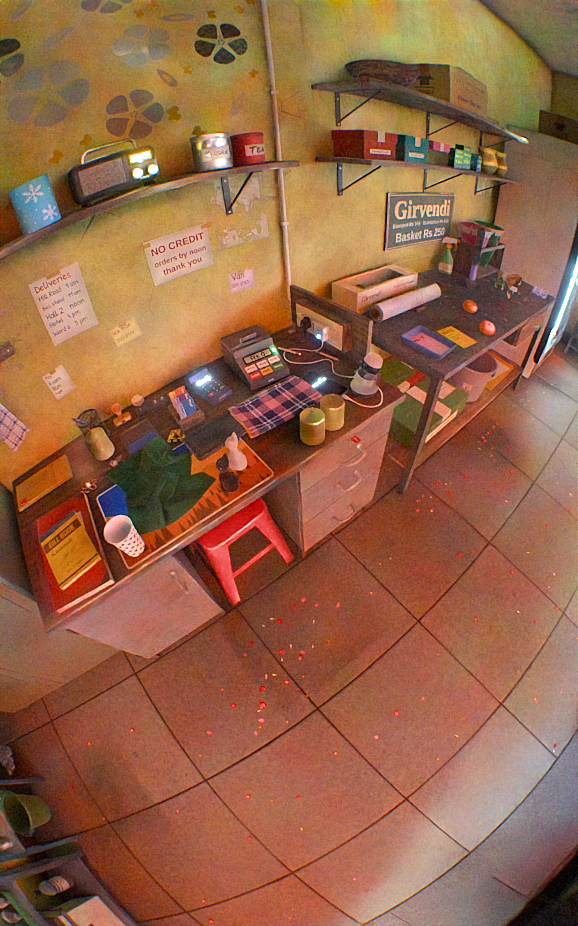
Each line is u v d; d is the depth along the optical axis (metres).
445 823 0.759
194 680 1.241
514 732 0.955
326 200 1.041
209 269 0.995
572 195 1.096
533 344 1.826
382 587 1.446
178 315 1.042
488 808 0.758
